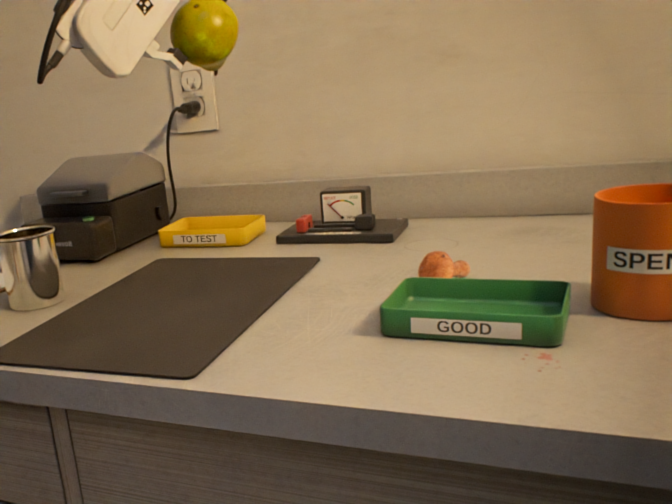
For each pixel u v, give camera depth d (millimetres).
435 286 637
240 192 1099
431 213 972
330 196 944
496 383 479
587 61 853
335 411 482
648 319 543
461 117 938
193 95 1106
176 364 579
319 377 526
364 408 471
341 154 1029
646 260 532
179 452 592
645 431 399
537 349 522
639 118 845
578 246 756
